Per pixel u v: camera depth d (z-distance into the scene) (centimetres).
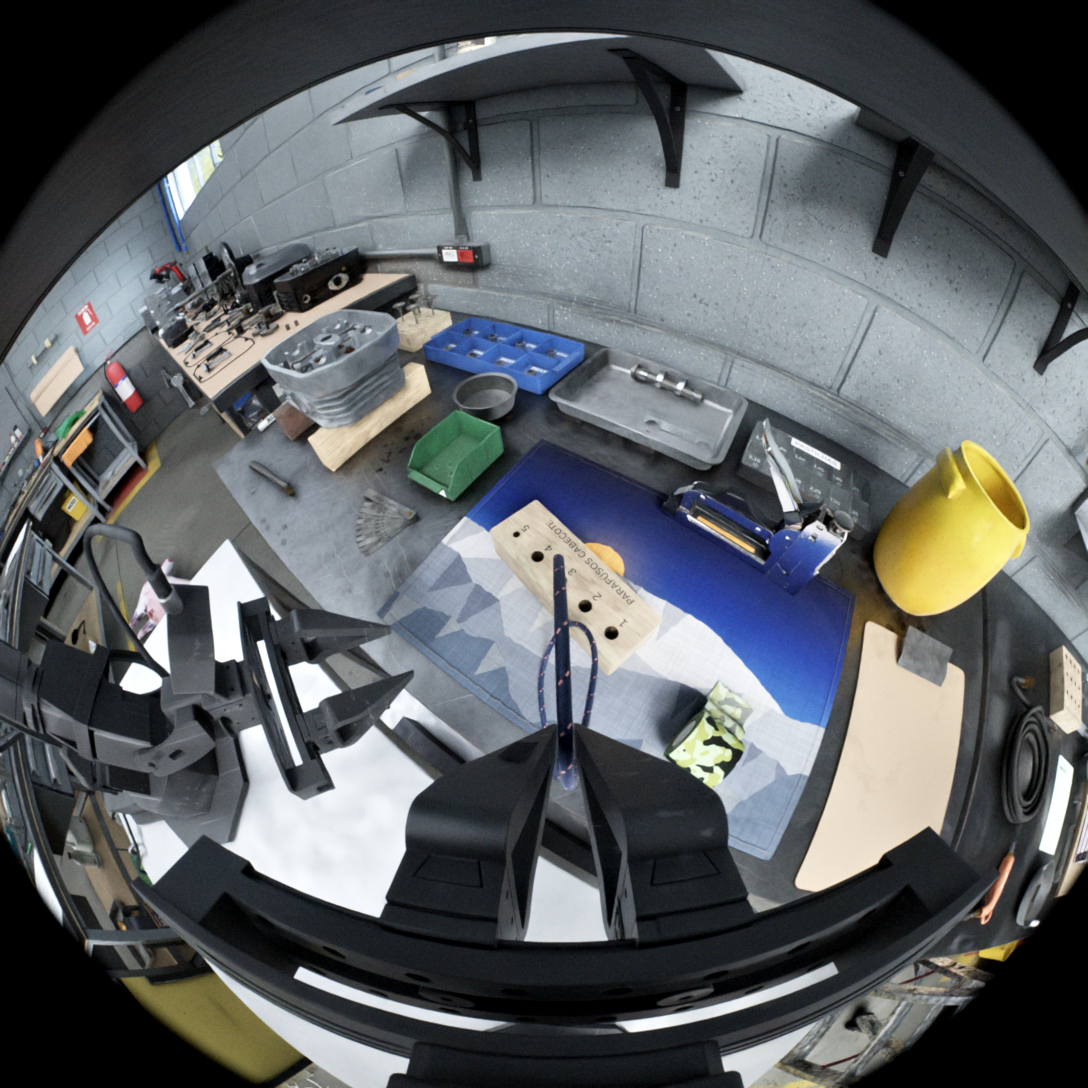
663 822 5.2
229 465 56.5
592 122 35.4
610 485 49.0
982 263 17.1
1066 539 23.5
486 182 52.7
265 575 49.7
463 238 64.0
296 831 23.6
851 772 26.6
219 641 34.7
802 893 20.2
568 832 80.3
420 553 44.1
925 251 23.3
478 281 75.4
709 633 37.3
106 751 8.9
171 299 130.8
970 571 24.7
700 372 63.9
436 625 38.8
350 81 34.1
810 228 33.1
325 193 69.1
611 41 13.2
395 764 28.7
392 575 42.4
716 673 34.8
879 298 33.9
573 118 35.9
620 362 64.2
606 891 6.5
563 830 79.6
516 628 38.4
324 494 50.3
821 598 38.6
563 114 35.8
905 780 24.3
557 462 51.6
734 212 38.1
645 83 20.8
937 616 35.2
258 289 79.8
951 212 15.7
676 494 42.7
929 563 29.3
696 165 34.9
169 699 13.5
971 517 23.3
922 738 26.5
